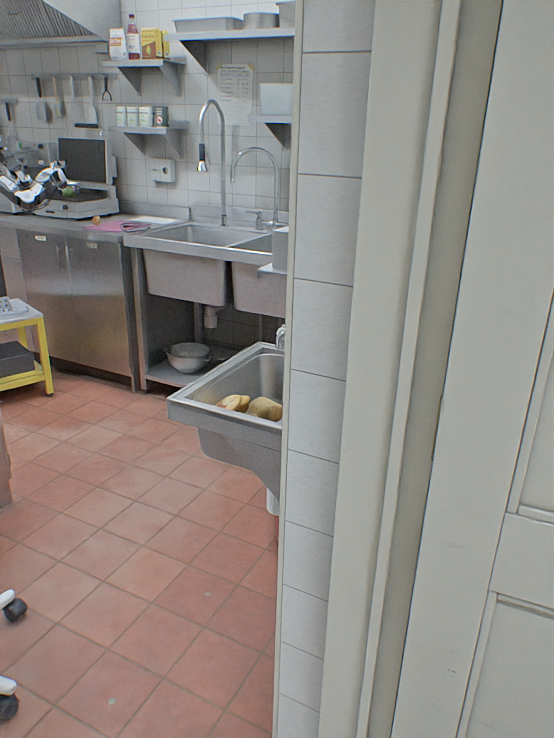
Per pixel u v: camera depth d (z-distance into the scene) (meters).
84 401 3.142
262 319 3.425
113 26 3.131
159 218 3.410
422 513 0.863
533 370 0.680
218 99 3.074
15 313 2.995
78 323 3.253
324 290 0.861
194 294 2.877
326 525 1.014
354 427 0.866
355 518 0.924
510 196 0.625
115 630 1.740
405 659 0.917
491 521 0.772
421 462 0.835
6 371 3.035
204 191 3.306
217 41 2.969
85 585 1.904
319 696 1.177
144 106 3.089
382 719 1.053
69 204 3.234
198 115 3.160
